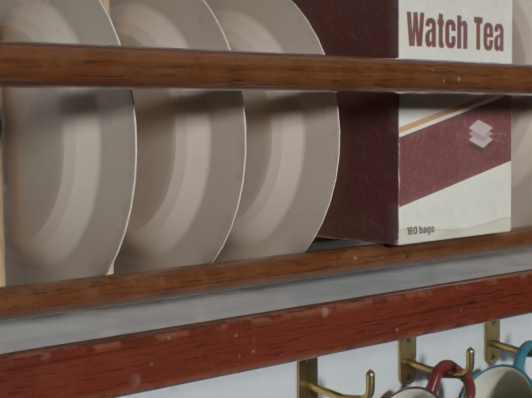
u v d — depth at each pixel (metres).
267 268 0.624
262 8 0.657
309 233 0.647
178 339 0.539
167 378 0.536
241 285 0.614
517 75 0.638
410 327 0.652
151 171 0.614
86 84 0.453
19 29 0.574
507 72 0.633
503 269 0.771
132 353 0.522
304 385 0.936
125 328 0.564
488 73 0.621
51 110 0.556
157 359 0.532
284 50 0.645
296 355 0.592
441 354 1.058
